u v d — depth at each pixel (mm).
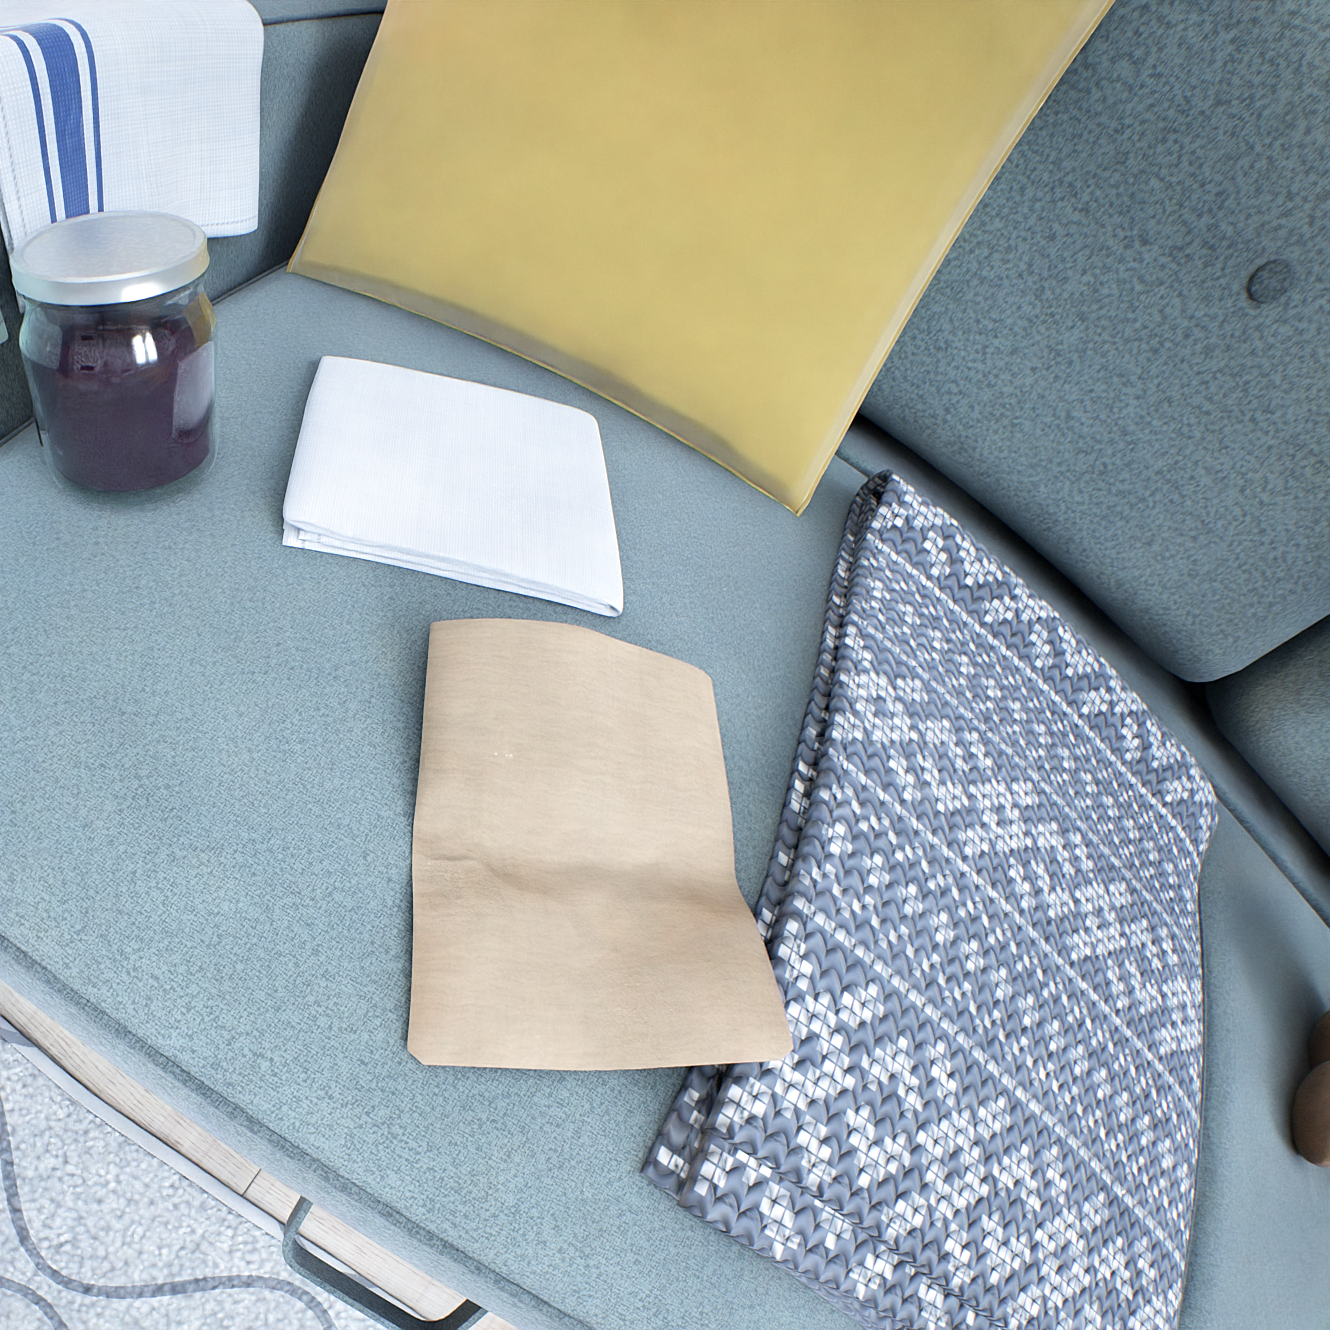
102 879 252
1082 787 269
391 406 339
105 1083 659
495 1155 223
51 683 279
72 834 257
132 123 252
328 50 311
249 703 278
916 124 167
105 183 275
